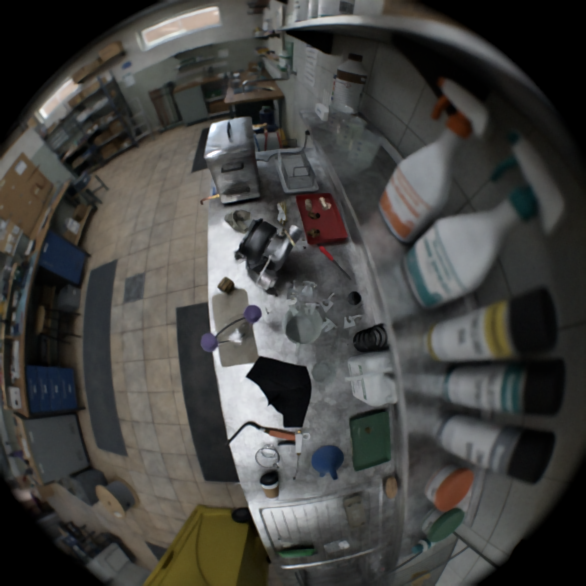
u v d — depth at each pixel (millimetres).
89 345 1481
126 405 1364
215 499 1179
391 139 356
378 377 475
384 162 367
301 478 556
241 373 652
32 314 1026
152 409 1376
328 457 543
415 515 183
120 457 1203
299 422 605
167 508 1089
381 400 461
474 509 145
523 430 86
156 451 1272
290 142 1586
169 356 1501
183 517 1075
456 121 100
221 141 561
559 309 90
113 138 2065
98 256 1756
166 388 1432
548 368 73
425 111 208
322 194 808
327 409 624
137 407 1369
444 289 213
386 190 281
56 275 1193
